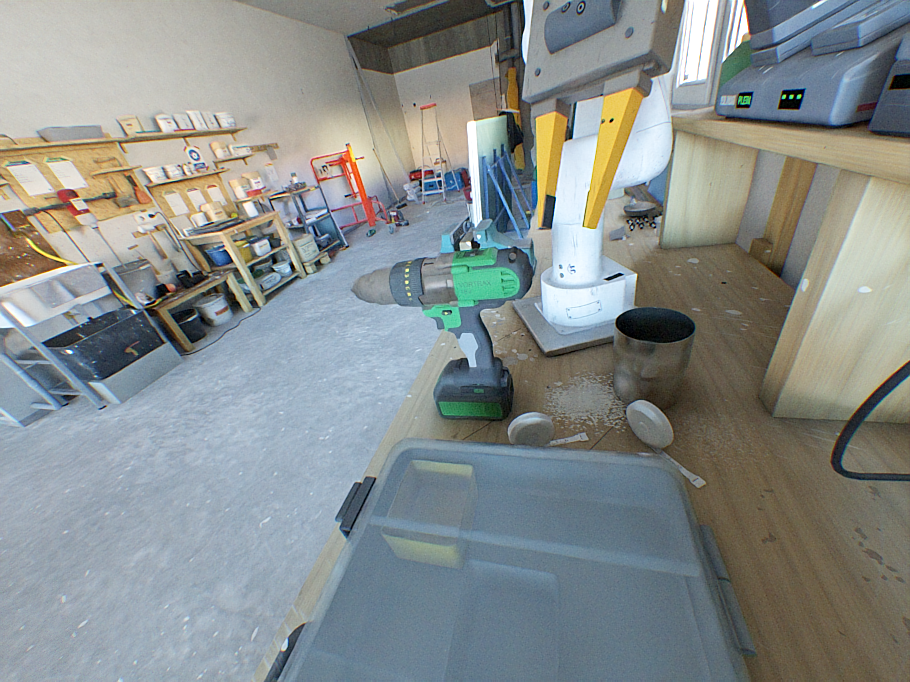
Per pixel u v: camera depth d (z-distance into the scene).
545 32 0.300
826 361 0.331
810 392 0.353
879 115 0.237
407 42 7.201
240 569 1.228
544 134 0.338
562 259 0.547
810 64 0.318
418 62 7.347
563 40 0.295
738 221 0.747
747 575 0.268
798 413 0.370
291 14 4.635
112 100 2.874
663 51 0.261
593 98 3.323
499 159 3.284
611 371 0.493
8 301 2.024
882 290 0.287
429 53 7.210
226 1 3.859
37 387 2.211
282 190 4.567
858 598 0.245
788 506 0.303
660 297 0.637
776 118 0.349
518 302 0.699
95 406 2.444
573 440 0.404
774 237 0.662
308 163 5.034
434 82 7.474
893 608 0.237
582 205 0.490
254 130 4.174
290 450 1.692
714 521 0.304
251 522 1.385
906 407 0.336
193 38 3.509
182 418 2.107
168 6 3.293
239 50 4.002
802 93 0.307
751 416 0.387
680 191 0.743
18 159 2.353
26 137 2.390
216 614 1.116
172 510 1.514
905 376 0.227
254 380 2.329
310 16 4.837
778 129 0.339
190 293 2.961
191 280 3.087
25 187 2.380
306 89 5.023
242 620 1.086
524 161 7.887
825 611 0.242
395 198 7.554
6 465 2.041
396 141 7.646
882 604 0.240
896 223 0.260
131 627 1.132
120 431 2.116
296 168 4.810
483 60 7.043
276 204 4.469
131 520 1.511
